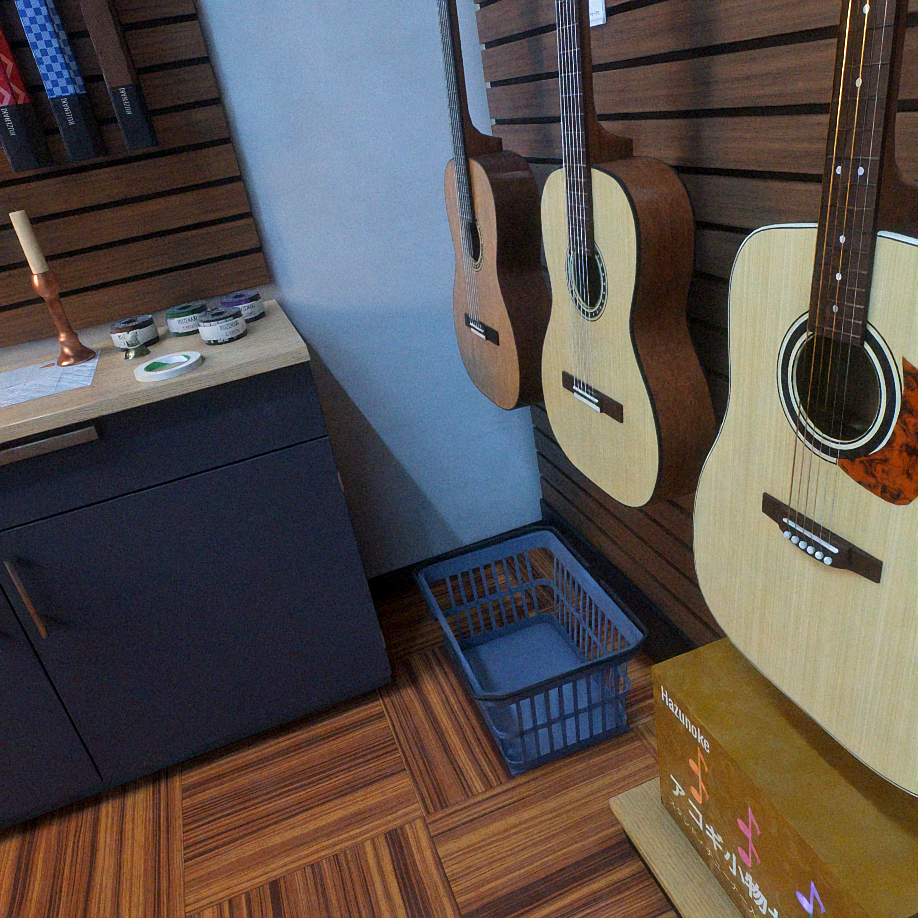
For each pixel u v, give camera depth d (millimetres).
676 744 1155
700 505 932
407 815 1475
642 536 1611
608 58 1214
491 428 2068
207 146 1588
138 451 1361
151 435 1359
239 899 1376
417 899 1319
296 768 1627
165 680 1546
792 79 881
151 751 1595
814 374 845
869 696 731
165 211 1596
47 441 1280
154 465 1380
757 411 790
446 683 1780
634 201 932
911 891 806
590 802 1432
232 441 1412
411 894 1329
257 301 1588
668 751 1194
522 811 1440
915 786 702
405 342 1898
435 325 1907
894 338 611
